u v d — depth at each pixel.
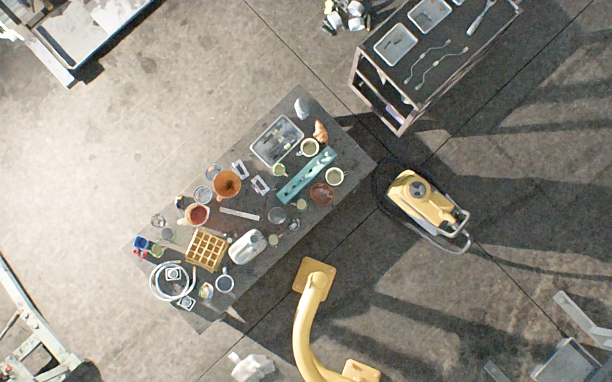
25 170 4.553
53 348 4.211
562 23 4.663
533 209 4.516
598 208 4.516
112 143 4.573
